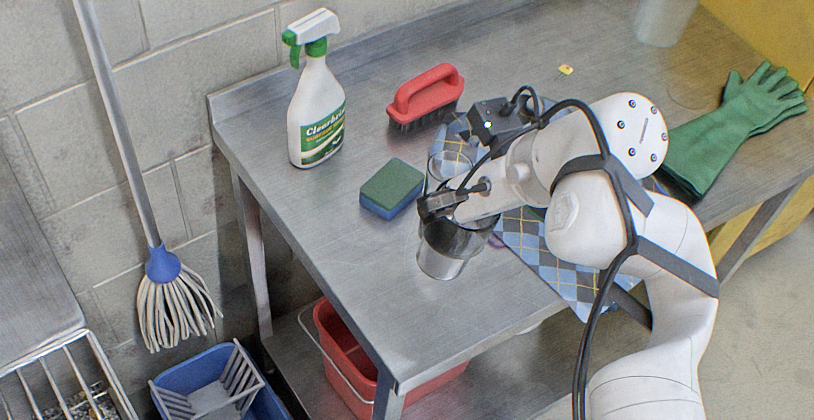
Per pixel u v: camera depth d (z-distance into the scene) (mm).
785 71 1296
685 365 544
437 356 1085
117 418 1755
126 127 1129
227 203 1502
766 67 1298
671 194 1202
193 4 1075
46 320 1490
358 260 1157
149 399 1988
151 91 1175
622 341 1861
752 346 2072
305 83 1101
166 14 1067
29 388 1625
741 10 1376
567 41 1363
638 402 538
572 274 1134
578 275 1134
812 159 1235
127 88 1146
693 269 594
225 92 1237
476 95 1302
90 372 1697
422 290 1132
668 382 536
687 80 1318
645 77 1320
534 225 1173
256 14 1151
